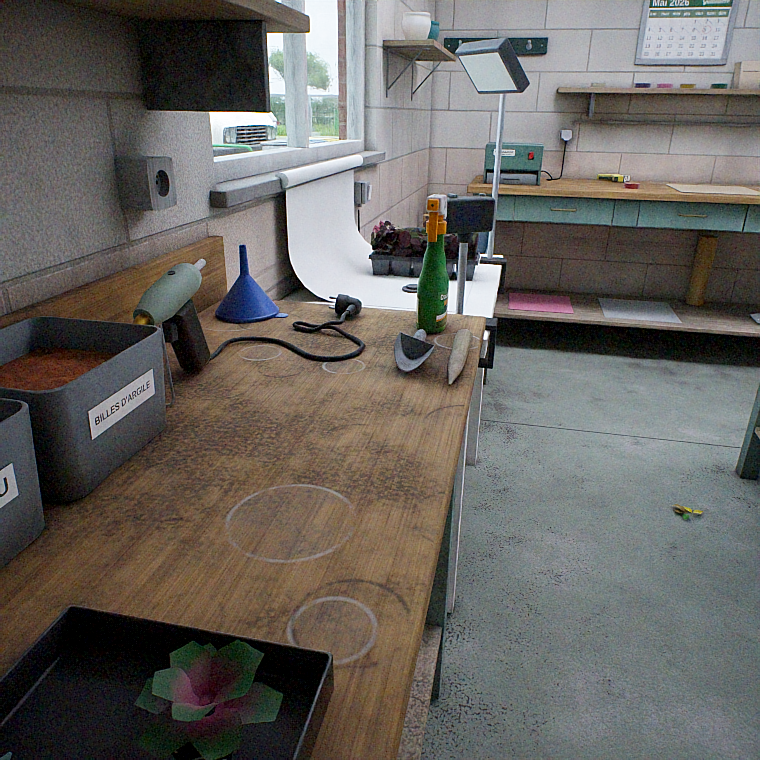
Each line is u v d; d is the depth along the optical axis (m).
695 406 2.943
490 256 2.038
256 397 0.816
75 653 0.425
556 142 3.684
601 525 2.075
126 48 0.909
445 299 1.050
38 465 0.570
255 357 0.948
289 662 0.404
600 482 2.319
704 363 3.461
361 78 2.342
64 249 0.825
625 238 3.809
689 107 3.476
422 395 0.830
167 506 0.589
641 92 3.325
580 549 1.958
